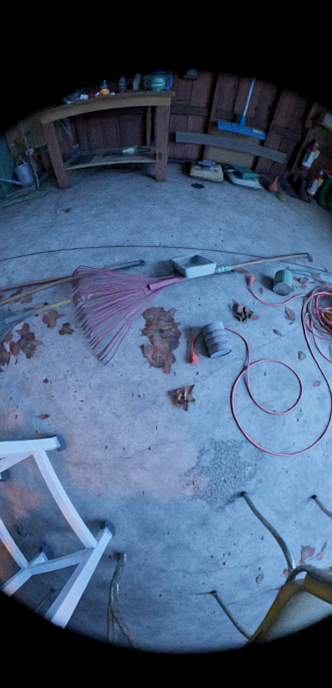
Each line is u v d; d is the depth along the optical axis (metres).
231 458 0.738
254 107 0.880
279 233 1.247
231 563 0.586
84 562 0.341
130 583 0.517
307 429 0.804
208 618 0.460
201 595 0.518
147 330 0.871
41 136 0.900
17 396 0.717
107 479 0.665
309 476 0.734
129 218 1.130
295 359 0.911
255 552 0.608
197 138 1.246
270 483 0.715
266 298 1.012
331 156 1.157
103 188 1.264
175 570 0.561
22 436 0.668
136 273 0.976
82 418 0.728
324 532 0.641
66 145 1.162
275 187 1.493
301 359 0.907
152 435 0.739
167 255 1.039
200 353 0.868
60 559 0.386
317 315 0.982
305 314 1.012
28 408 0.709
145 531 0.613
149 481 0.681
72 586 0.233
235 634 0.403
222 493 0.690
